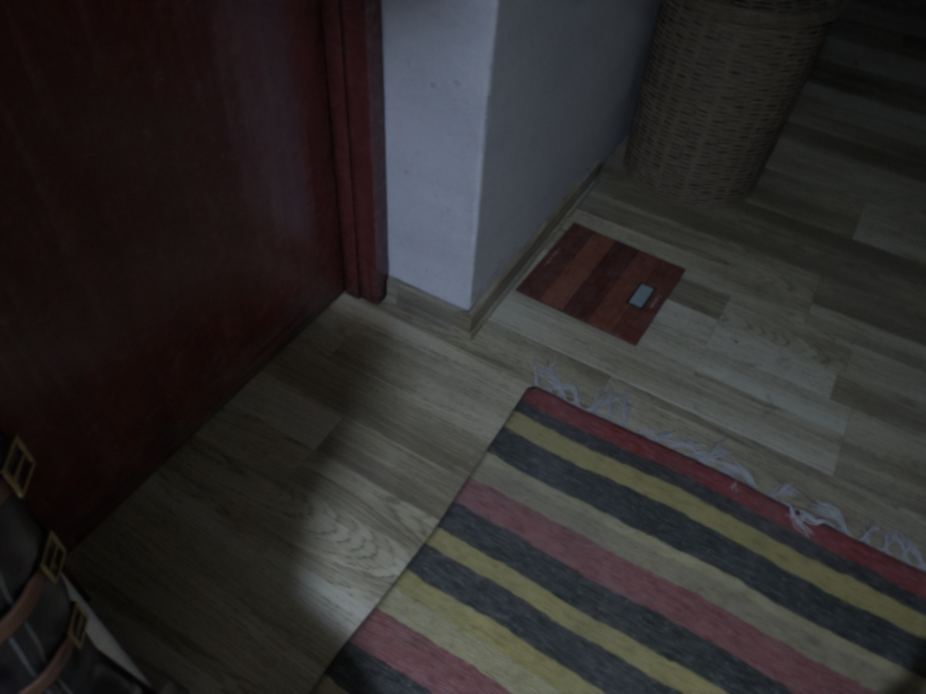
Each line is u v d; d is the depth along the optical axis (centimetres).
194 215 112.7
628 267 173.7
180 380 126.7
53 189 89.7
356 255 155.0
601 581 122.8
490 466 136.7
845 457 143.4
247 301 134.1
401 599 118.6
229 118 110.7
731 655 115.9
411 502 131.2
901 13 283.6
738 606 121.4
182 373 126.4
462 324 157.4
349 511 129.3
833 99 237.1
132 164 98.5
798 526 131.9
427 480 134.4
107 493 122.5
